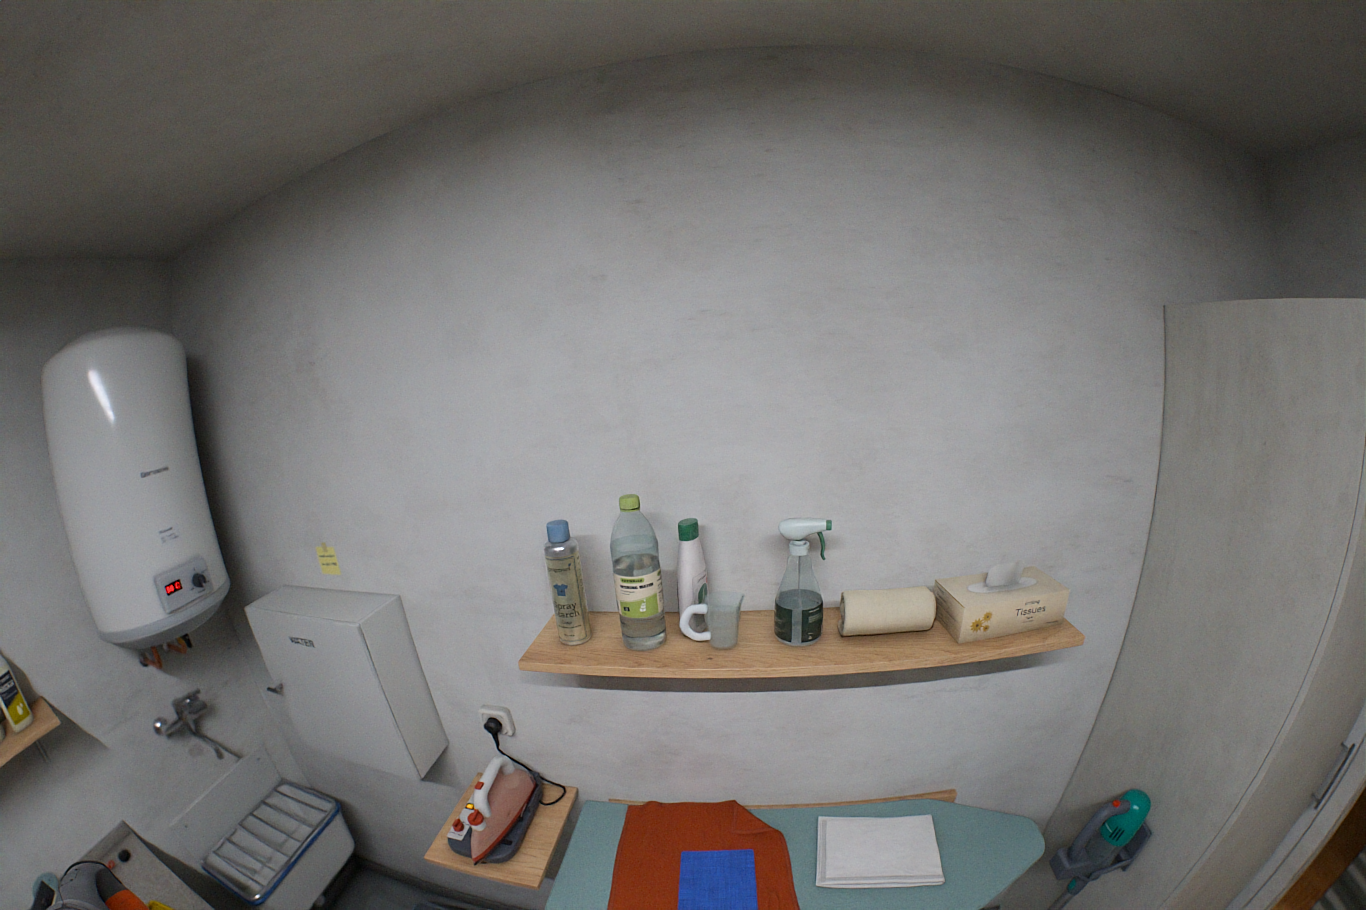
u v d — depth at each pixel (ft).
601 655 2.610
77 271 1.853
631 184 2.462
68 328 1.896
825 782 3.321
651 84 2.278
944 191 2.233
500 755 3.314
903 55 2.017
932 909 2.141
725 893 2.561
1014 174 2.121
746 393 2.690
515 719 3.525
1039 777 3.115
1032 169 2.087
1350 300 0.639
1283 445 1.267
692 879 2.697
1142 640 2.488
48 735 1.405
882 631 2.471
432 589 3.310
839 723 3.161
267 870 3.239
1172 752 1.931
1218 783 1.424
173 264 2.962
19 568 1.471
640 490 2.911
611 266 2.600
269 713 4.192
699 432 2.779
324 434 3.125
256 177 2.374
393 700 3.115
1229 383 1.645
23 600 1.472
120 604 1.979
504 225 2.602
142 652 2.699
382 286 2.786
